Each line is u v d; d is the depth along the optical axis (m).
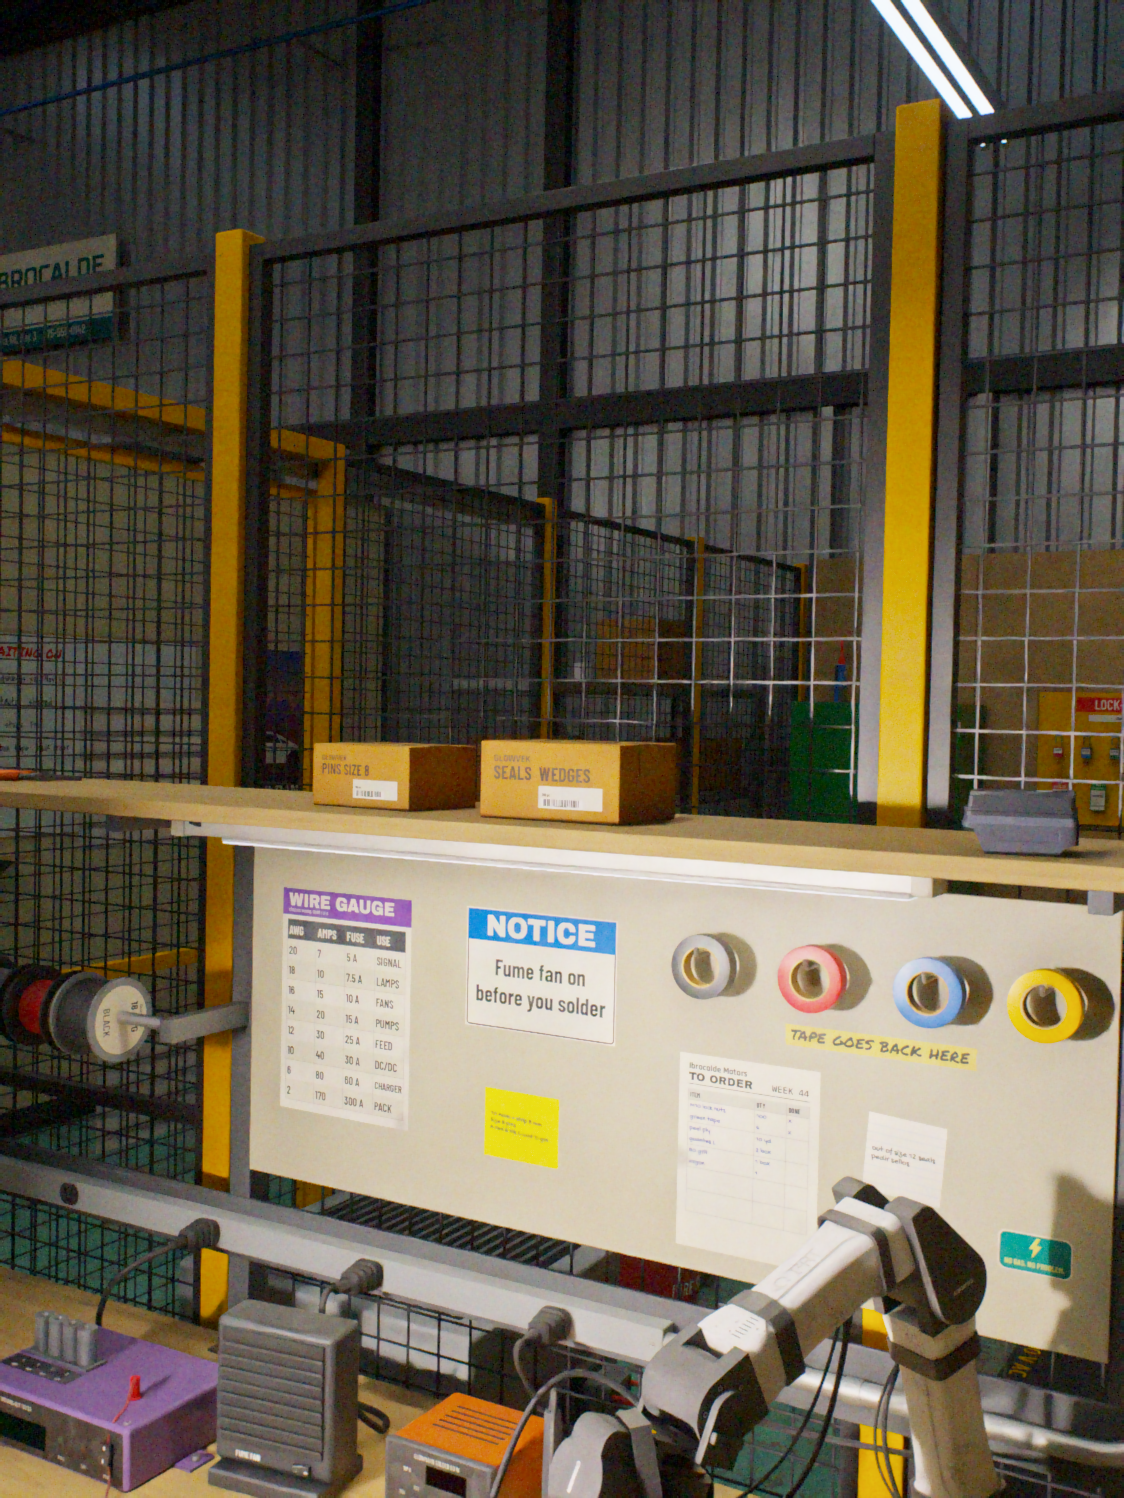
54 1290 2.170
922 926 1.498
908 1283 1.256
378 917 1.838
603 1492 1.059
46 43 9.280
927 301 1.628
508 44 7.634
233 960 1.966
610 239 7.337
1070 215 6.249
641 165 7.257
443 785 1.667
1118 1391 1.416
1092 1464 1.399
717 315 7.082
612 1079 1.678
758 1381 1.135
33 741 6.006
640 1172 1.661
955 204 1.624
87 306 9.037
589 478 1.867
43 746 6.050
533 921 1.726
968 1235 1.479
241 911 1.958
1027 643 1.604
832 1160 1.549
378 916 1.838
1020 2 6.338
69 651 6.149
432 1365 2.158
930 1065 1.496
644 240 7.269
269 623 7.207
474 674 7.794
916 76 6.588
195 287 8.708
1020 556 6.286
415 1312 2.020
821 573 6.726
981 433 6.377
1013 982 1.454
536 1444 1.583
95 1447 1.639
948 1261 1.236
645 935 1.654
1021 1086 1.451
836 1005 1.544
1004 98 6.399
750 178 1.750
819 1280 1.185
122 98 9.011
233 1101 1.969
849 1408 1.544
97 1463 1.637
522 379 1.917
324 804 1.687
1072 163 6.242
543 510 4.782
